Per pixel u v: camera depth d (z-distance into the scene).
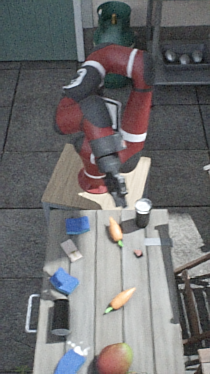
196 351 1.965
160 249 1.700
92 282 1.613
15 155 2.776
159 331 1.490
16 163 2.731
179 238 2.354
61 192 2.028
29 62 3.428
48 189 2.041
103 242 1.724
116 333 1.488
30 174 2.669
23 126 2.950
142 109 1.558
